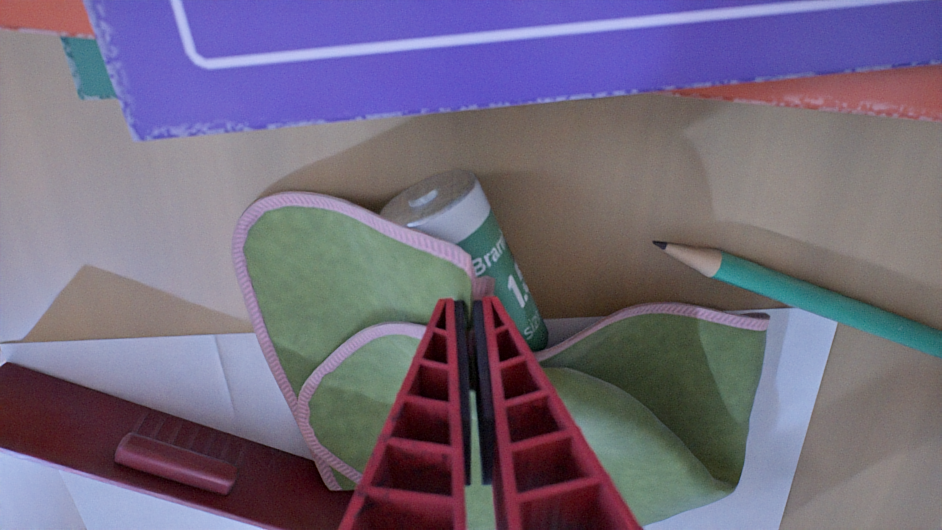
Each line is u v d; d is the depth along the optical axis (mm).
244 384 193
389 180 165
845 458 218
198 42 113
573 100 156
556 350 159
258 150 160
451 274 139
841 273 183
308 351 187
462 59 116
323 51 115
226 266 175
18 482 210
